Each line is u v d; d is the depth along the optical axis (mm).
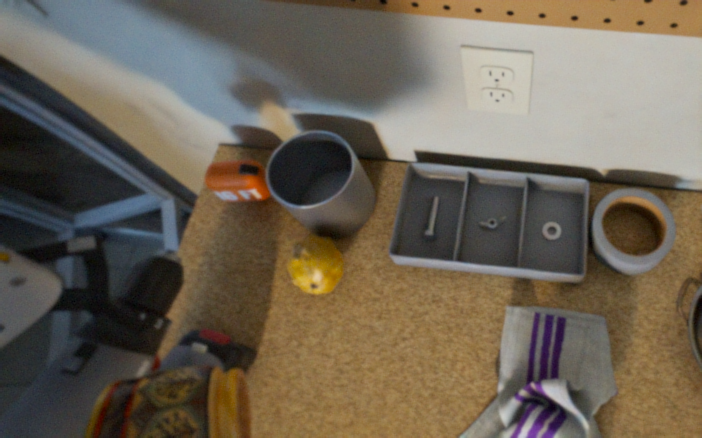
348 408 628
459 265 669
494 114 627
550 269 694
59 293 371
